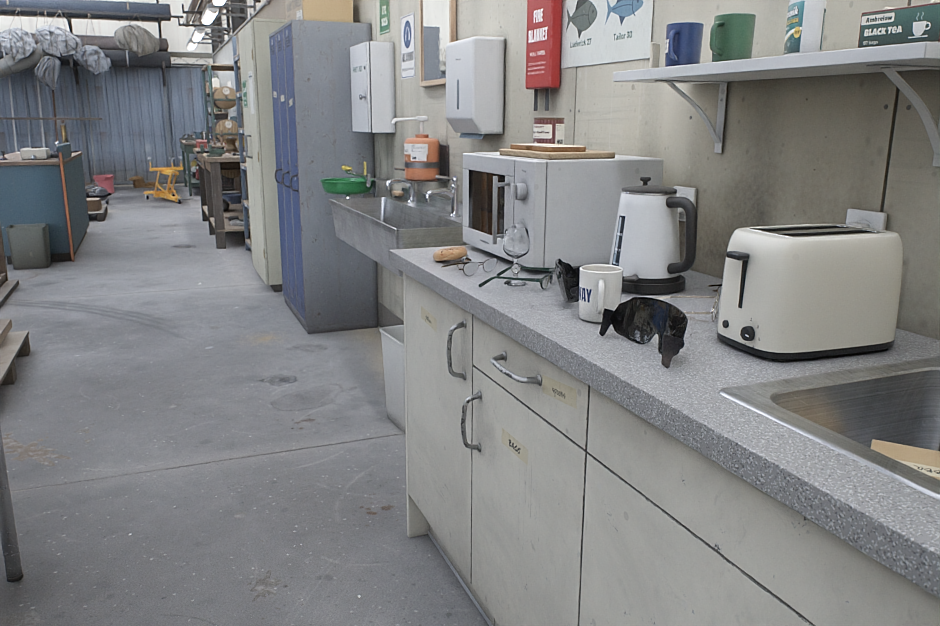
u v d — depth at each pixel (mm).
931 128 1268
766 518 923
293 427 3284
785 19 1585
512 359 1571
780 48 1604
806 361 1204
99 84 14533
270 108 5510
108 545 2372
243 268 6740
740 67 1403
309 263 4603
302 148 4438
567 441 1379
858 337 1222
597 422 1275
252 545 2376
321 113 4433
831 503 777
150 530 2460
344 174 4561
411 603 2096
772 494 854
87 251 7553
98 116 14640
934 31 1125
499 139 2936
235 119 11591
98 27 14349
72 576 2212
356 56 4204
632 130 2122
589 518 1328
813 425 945
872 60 1148
